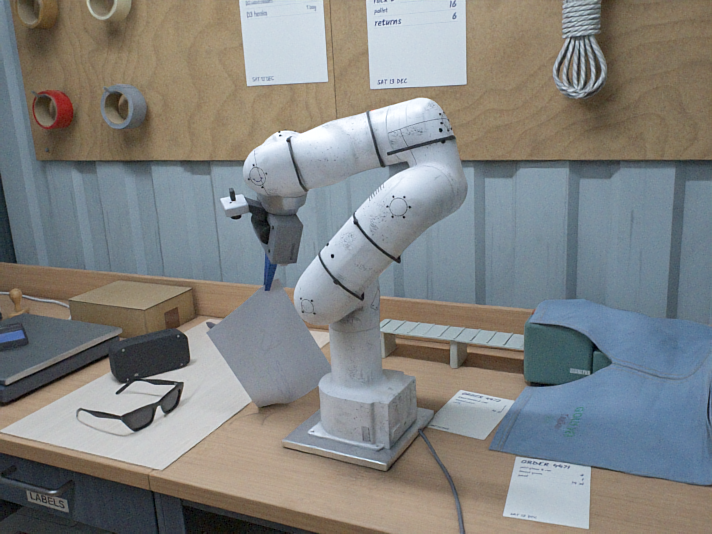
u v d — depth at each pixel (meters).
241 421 1.185
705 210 1.291
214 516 2.027
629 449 1.028
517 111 1.361
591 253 1.399
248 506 0.969
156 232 1.869
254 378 1.194
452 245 1.503
